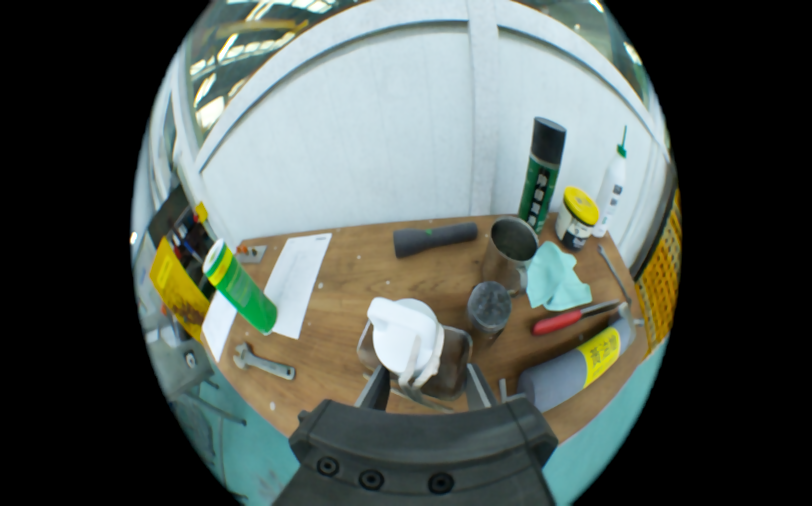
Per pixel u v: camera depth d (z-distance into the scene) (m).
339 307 0.292
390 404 0.185
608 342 0.096
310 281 0.338
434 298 0.279
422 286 0.296
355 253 0.370
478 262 0.306
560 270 0.226
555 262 0.240
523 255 0.257
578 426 0.075
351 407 0.055
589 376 0.091
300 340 0.254
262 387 0.188
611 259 0.211
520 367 0.179
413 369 0.083
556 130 0.168
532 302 0.232
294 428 0.151
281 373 0.205
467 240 0.343
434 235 0.322
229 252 0.190
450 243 0.333
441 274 0.305
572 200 0.241
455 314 0.255
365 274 0.331
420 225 0.392
